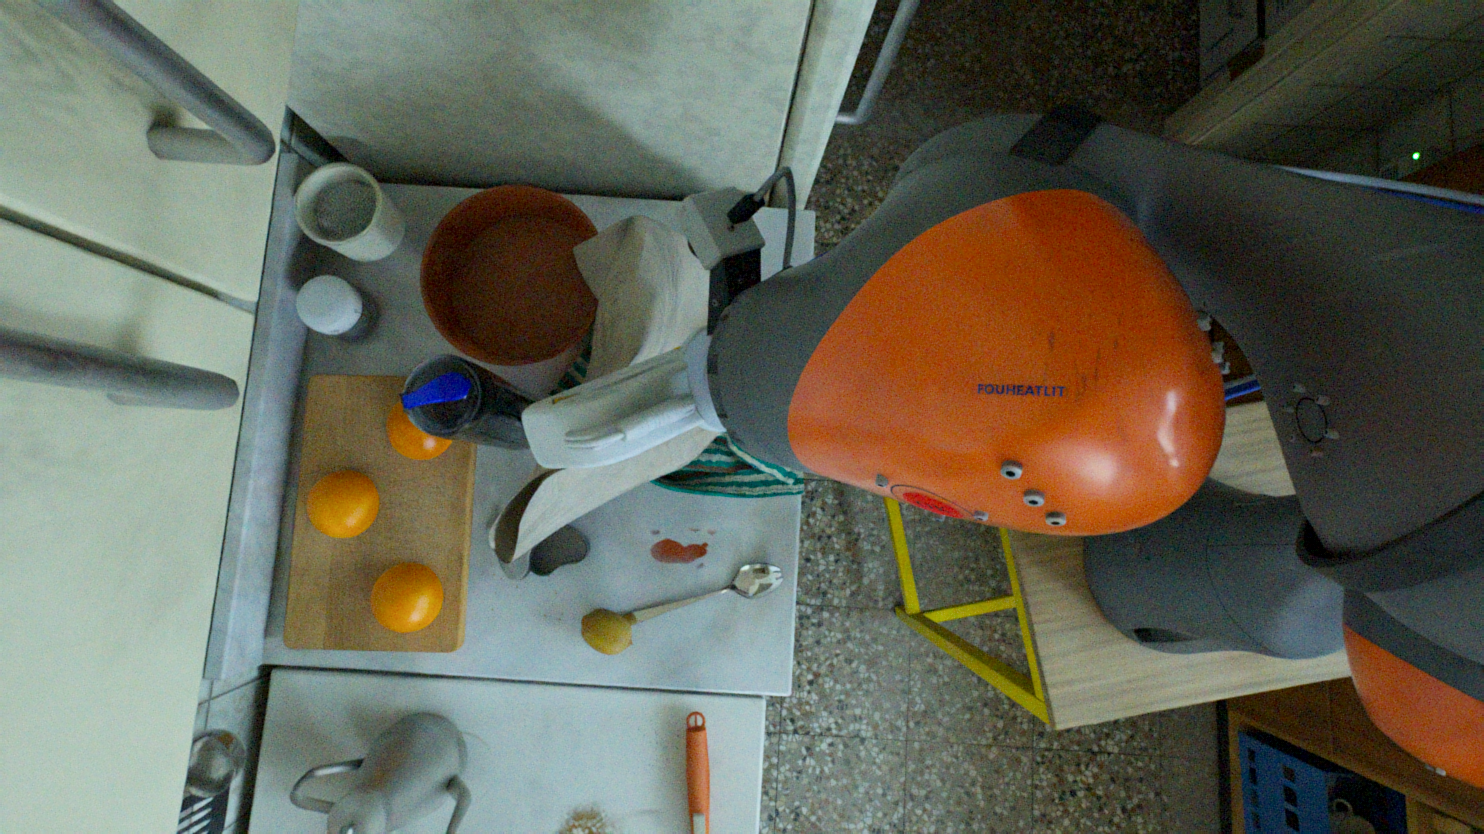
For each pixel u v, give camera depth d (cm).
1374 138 158.2
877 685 158.9
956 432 20.9
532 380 76.6
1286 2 149.9
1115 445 19.1
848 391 24.4
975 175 23.9
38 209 16.4
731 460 74.4
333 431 73.8
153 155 19.4
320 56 58.6
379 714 74.3
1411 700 49.8
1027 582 87.9
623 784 73.9
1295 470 25.3
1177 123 168.3
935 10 177.6
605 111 64.6
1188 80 176.7
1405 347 20.4
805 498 163.3
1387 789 142.7
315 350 76.6
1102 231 20.8
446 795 69.8
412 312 77.2
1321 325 22.8
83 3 13.4
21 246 16.0
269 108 24.1
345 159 85.9
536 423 35.8
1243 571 68.0
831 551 162.0
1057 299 19.6
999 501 22.2
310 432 73.8
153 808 21.1
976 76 175.8
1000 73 176.0
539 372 76.7
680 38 53.2
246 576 69.2
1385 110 150.0
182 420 21.1
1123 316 19.0
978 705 158.8
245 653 69.9
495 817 73.4
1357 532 22.4
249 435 69.5
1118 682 86.7
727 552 75.0
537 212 77.3
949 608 148.1
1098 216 21.3
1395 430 20.5
